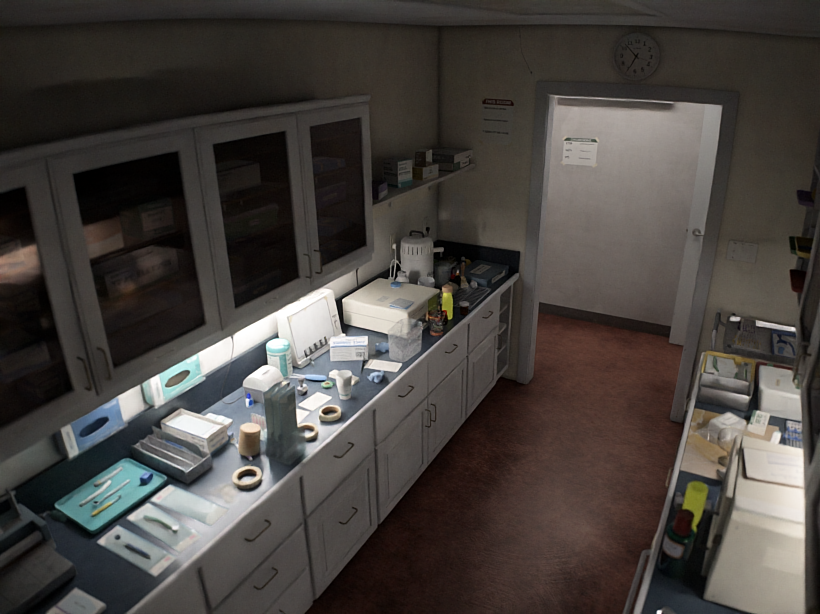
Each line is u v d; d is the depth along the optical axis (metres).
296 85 2.807
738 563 1.572
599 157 4.956
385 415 2.864
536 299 4.290
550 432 3.939
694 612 1.640
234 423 2.559
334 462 2.533
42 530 1.814
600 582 2.816
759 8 1.479
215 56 2.359
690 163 4.631
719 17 2.029
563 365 4.760
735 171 3.339
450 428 3.678
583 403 4.253
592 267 5.314
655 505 3.291
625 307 5.297
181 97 2.258
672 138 4.632
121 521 2.013
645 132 4.714
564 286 5.505
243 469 2.247
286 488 2.227
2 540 1.742
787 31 2.534
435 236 4.400
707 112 4.321
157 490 2.167
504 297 4.331
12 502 1.835
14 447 1.611
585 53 3.511
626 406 4.211
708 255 3.559
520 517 3.232
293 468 2.280
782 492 1.618
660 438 3.860
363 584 2.836
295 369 2.982
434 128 4.078
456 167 3.876
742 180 3.337
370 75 3.312
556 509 3.284
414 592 2.790
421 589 2.805
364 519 2.874
